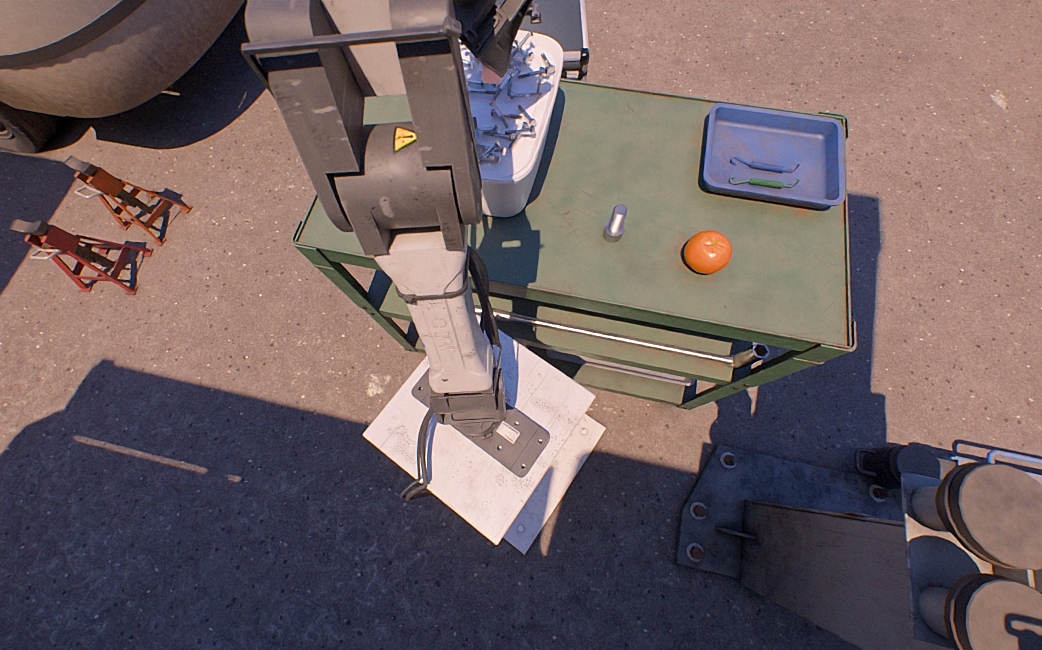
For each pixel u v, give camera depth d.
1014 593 0.441
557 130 0.714
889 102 1.635
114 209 1.502
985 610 0.437
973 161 1.535
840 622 0.756
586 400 0.573
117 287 1.485
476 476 0.545
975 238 1.434
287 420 1.311
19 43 1.154
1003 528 0.456
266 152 1.659
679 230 0.643
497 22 0.431
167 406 1.339
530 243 0.644
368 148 0.228
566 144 0.703
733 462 1.171
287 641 1.120
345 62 0.213
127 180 1.637
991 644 0.428
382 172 0.229
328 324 1.412
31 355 1.412
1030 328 1.327
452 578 1.155
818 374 1.302
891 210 1.480
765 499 1.176
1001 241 1.427
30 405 1.355
